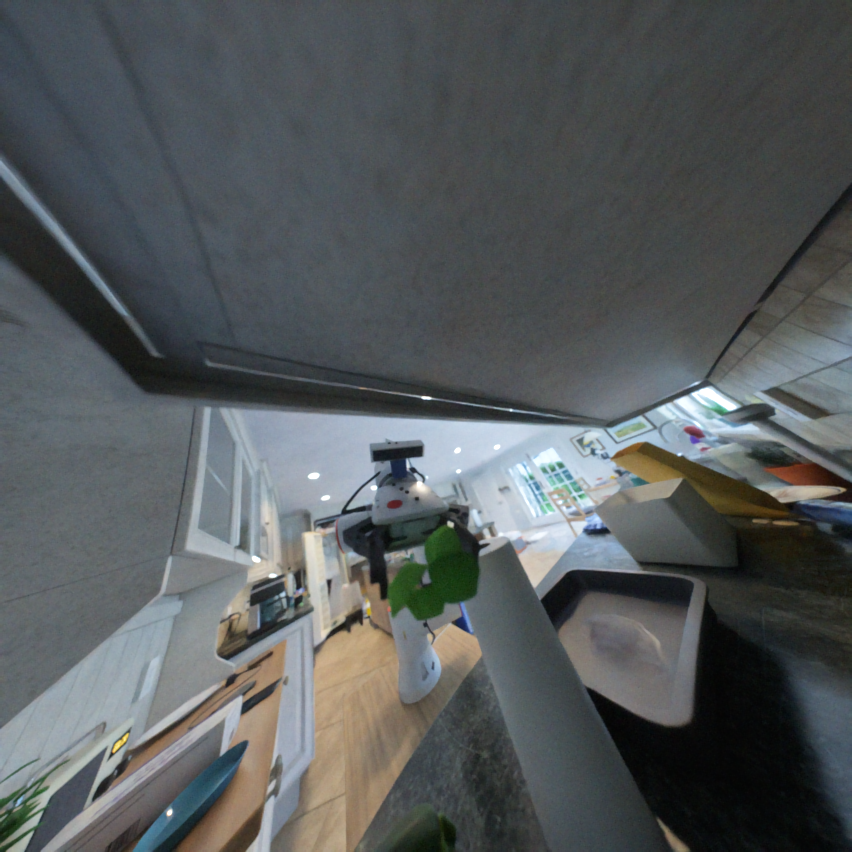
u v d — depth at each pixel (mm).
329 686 2171
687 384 861
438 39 83
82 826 493
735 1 108
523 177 117
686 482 578
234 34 73
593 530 842
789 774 205
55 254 96
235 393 158
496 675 218
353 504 4749
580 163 123
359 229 110
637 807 183
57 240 93
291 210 98
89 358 100
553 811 185
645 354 410
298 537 4180
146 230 94
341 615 4004
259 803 405
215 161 85
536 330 229
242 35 73
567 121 109
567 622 402
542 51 93
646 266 208
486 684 344
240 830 388
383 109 87
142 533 491
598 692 237
